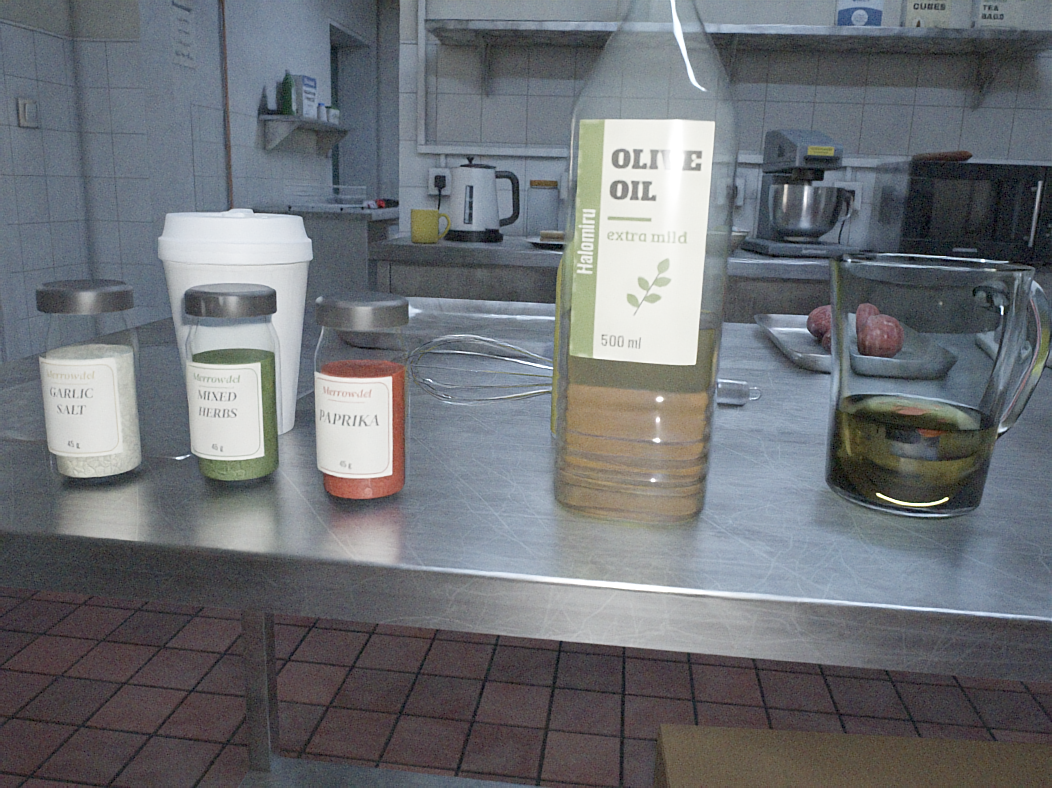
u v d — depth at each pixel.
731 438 0.576
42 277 2.797
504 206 2.826
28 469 0.469
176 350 0.802
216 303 0.424
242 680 1.842
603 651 2.011
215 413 0.436
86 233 3.012
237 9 4.045
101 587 0.392
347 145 6.292
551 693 1.840
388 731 1.689
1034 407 0.694
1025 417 0.660
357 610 0.378
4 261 2.611
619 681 1.890
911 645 0.350
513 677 1.892
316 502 0.436
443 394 0.624
